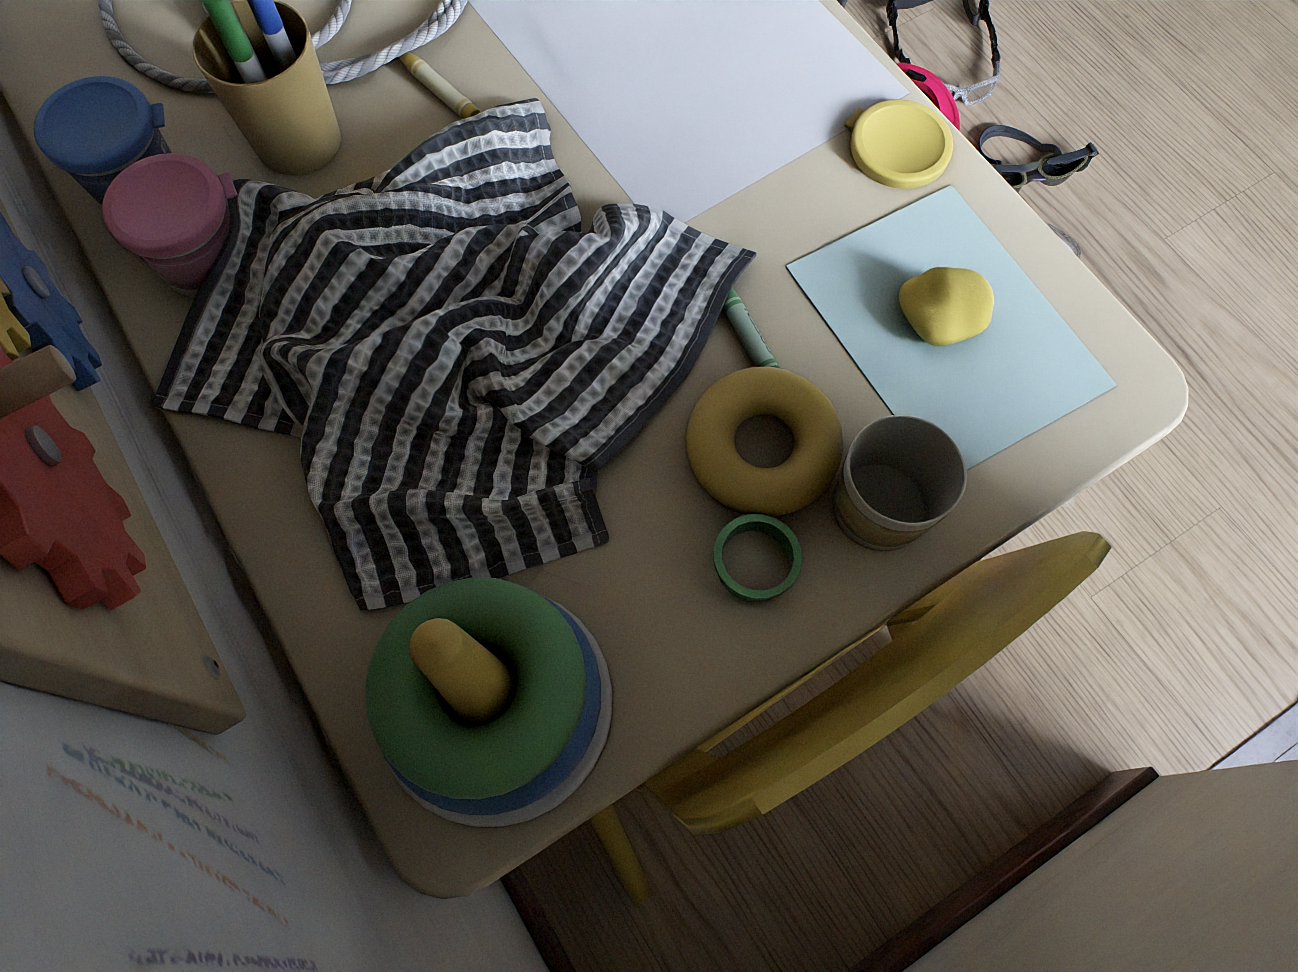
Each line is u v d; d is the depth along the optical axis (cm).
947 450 49.2
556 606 47.0
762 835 92.2
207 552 51.6
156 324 57.3
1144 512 104.4
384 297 54.0
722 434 51.9
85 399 40.3
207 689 34.4
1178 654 98.8
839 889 90.5
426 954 48.0
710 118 63.1
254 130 57.0
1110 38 128.9
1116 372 56.6
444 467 53.3
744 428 55.1
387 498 49.9
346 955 37.2
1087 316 57.9
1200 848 65.2
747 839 92.1
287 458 54.2
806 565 52.2
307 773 46.1
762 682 49.9
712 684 49.8
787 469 51.3
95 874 23.7
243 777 37.4
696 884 90.6
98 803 25.8
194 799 31.9
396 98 63.6
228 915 29.4
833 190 61.2
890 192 61.1
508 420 53.6
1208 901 56.8
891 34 128.9
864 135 61.8
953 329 55.1
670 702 49.5
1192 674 98.1
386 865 50.3
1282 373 110.7
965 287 54.7
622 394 54.7
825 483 51.5
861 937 89.0
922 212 60.4
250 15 56.3
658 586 51.7
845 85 64.2
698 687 49.7
